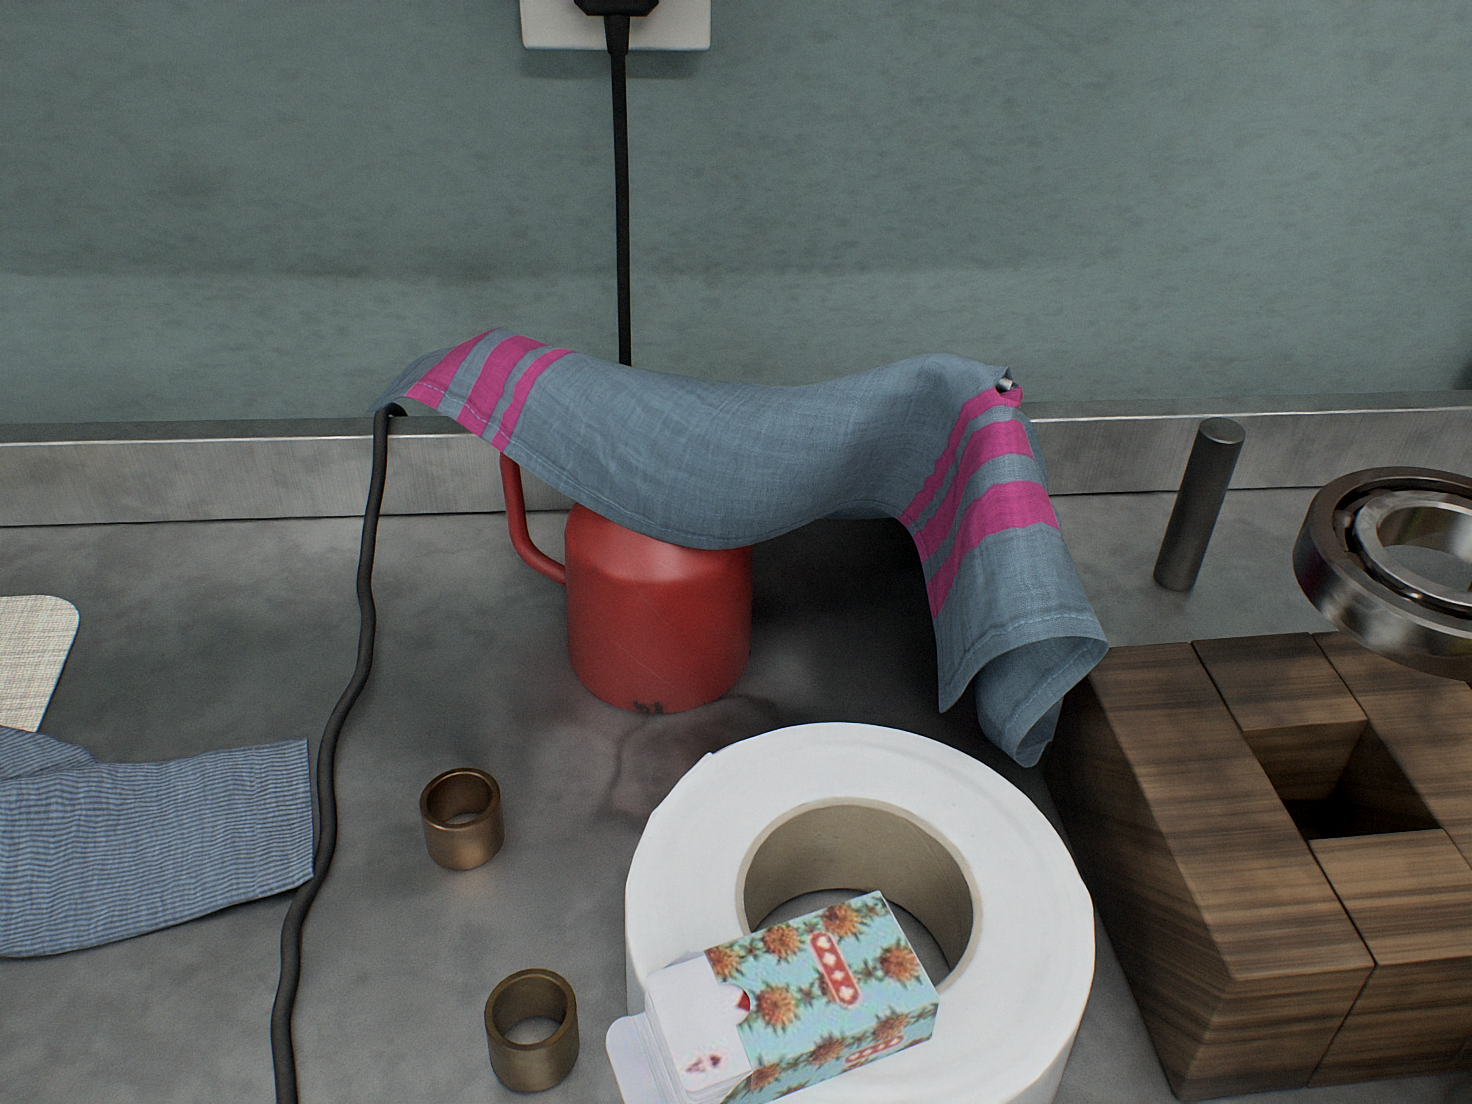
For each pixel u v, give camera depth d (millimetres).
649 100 659
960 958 468
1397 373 813
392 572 641
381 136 658
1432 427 702
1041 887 453
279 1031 455
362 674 575
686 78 654
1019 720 480
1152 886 459
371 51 632
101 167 655
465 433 646
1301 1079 455
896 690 594
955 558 479
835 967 401
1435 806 461
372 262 700
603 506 530
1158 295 761
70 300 698
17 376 724
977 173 701
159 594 623
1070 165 704
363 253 696
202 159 657
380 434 634
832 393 470
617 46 584
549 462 532
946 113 678
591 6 567
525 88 649
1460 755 479
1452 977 424
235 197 671
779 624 623
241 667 590
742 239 711
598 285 721
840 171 692
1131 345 781
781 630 620
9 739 547
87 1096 443
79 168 655
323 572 639
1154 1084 460
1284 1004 421
